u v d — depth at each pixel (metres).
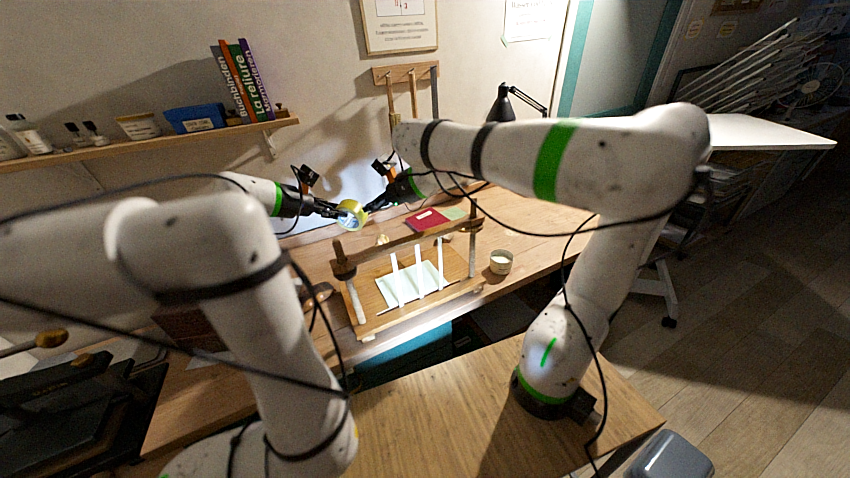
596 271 0.580
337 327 0.828
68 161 0.693
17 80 0.697
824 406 1.265
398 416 0.679
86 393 0.749
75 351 1.045
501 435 0.626
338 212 0.845
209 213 0.278
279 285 0.336
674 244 2.197
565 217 1.234
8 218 0.250
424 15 1.020
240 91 0.791
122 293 0.264
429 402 0.700
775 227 2.390
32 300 0.244
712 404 1.312
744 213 2.307
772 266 2.014
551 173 0.367
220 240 0.279
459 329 1.429
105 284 0.254
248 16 0.823
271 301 0.327
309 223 1.231
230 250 0.286
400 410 0.691
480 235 1.174
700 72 1.975
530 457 0.588
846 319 1.614
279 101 0.960
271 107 0.865
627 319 1.748
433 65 1.084
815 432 1.189
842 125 2.531
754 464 1.121
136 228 0.265
